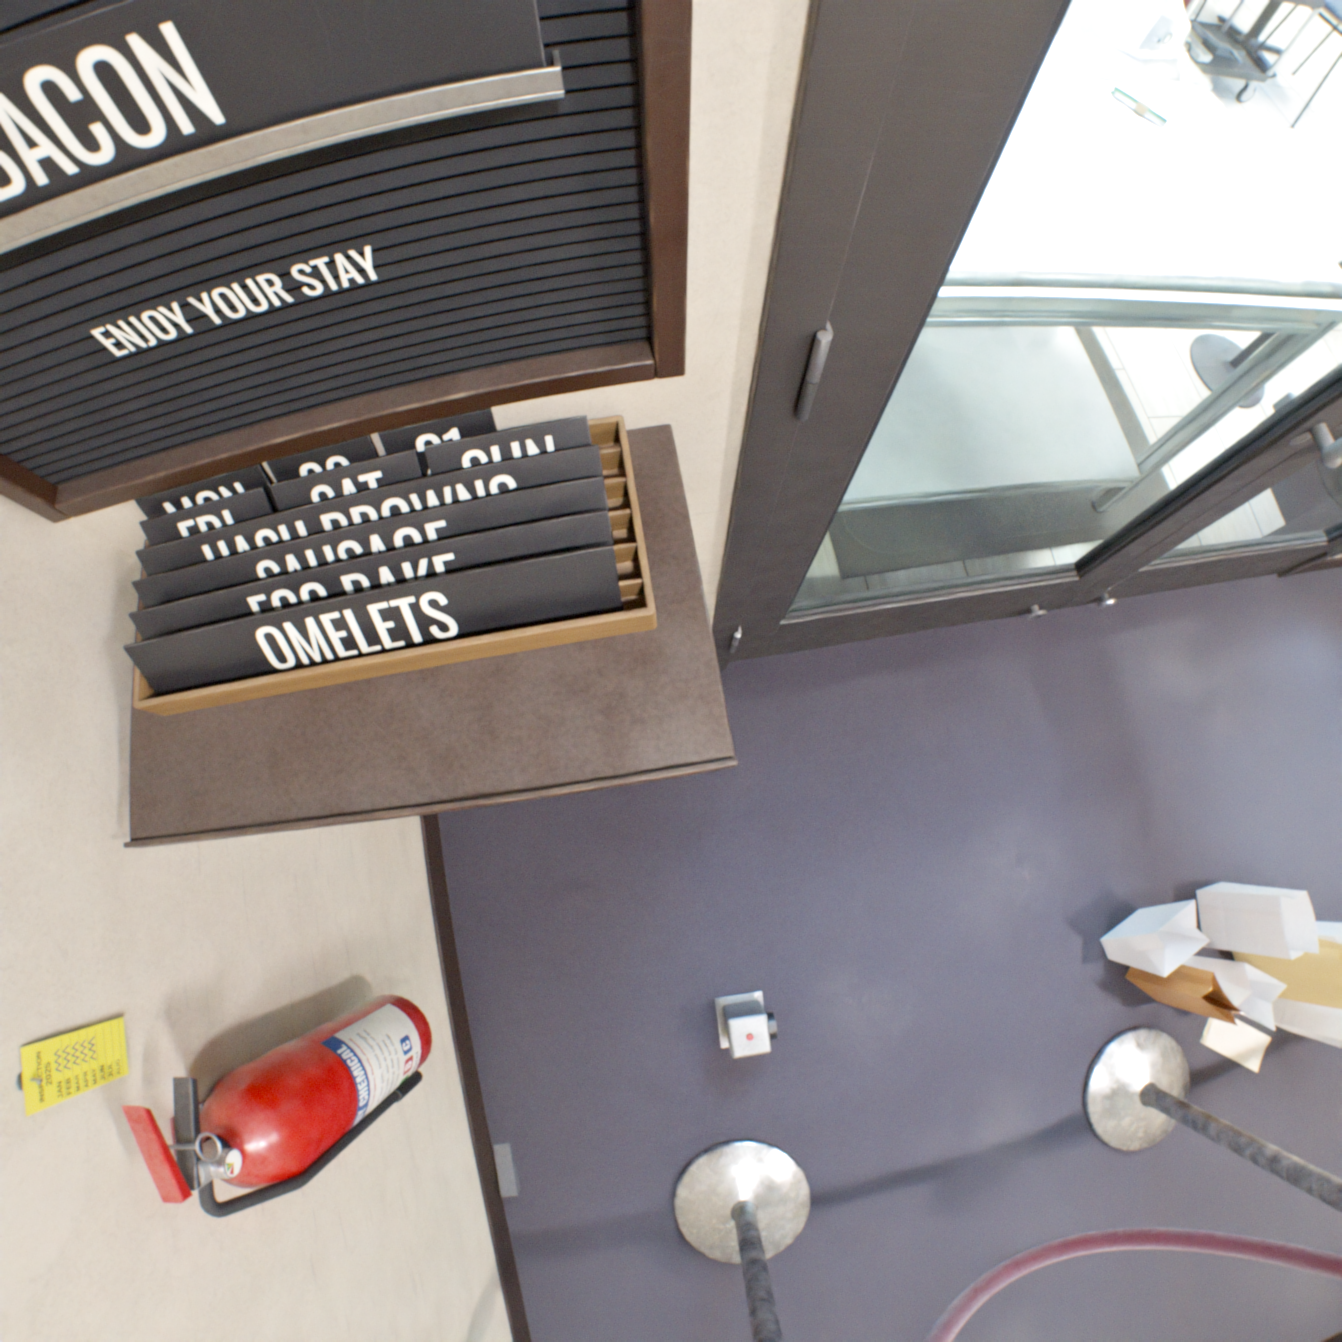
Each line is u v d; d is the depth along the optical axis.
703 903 1.445
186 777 0.521
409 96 0.241
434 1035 1.191
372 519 0.529
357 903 1.018
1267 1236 1.194
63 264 0.278
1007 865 1.457
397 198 0.307
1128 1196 1.242
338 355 0.414
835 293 0.458
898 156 0.339
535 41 0.234
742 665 1.578
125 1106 0.391
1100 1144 1.279
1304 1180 0.809
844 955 1.413
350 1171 0.770
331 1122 0.563
